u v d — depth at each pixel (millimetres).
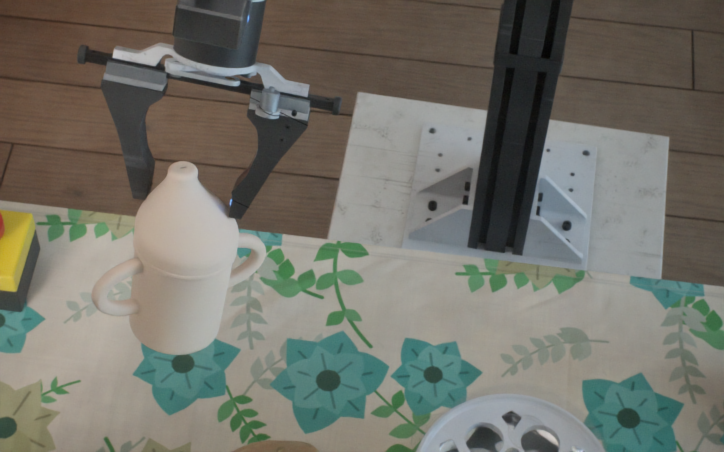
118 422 1287
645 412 1310
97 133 2380
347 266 1385
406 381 1319
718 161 2391
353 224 1716
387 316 1356
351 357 1331
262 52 2487
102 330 1338
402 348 1338
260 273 1377
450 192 1708
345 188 1744
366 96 1822
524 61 1439
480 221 1649
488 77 2473
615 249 1708
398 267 1386
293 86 1052
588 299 1373
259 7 1027
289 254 1390
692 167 2382
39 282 1364
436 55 2496
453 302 1367
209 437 1282
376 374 1322
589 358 1338
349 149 1776
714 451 1291
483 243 1695
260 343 1336
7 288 1315
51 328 1337
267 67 1050
